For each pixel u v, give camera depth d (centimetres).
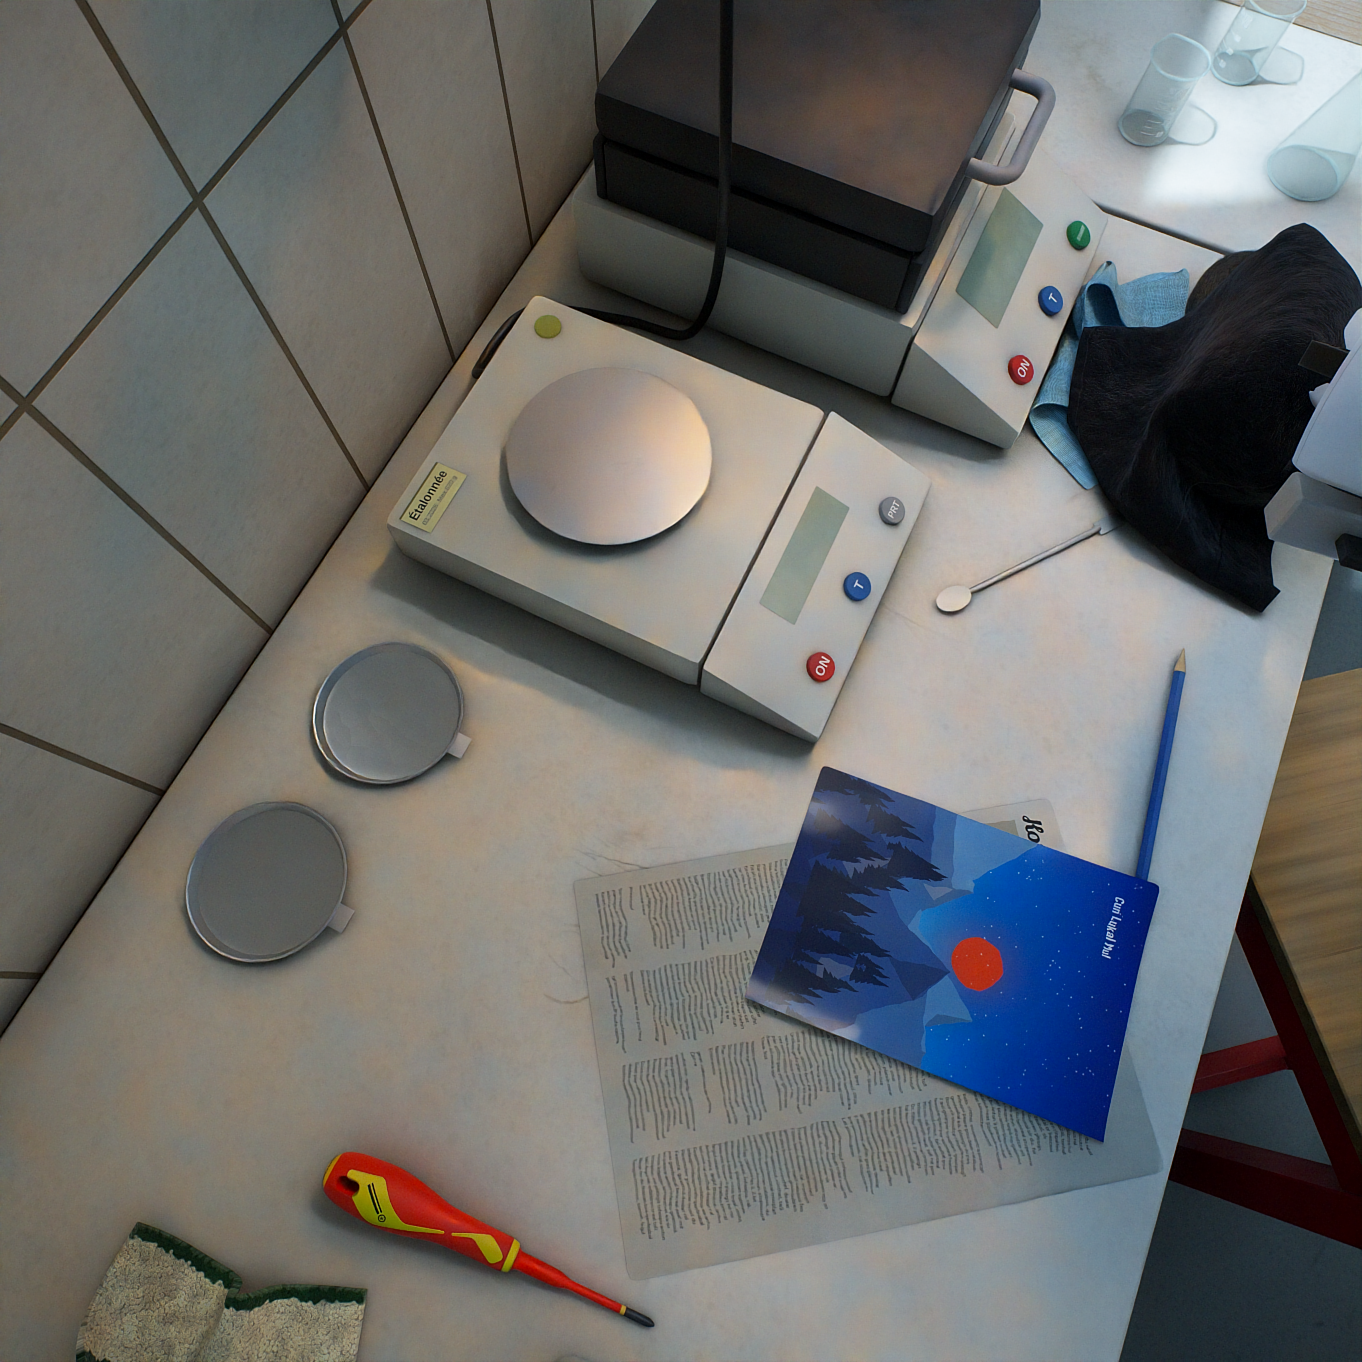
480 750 57.6
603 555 56.1
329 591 61.1
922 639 60.4
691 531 56.7
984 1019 52.6
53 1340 47.2
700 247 60.5
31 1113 50.6
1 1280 48.0
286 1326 47.0
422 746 57.6
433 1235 47.2
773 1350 47.4
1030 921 54.4
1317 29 79.2
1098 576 62.0
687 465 56.7
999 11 56.2
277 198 45.3
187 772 57.0
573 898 54.7
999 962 53.6
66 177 35.1
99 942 53.6
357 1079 51.4
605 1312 47.9
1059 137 75.0
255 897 54.5
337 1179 47.4
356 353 56.6
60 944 54.2
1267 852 68.7
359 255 52.9
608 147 57.0
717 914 54.4
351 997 52.8
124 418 42.4
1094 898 54.8
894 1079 51.6
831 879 55.1
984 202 63.1
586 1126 50.7
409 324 60.5
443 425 65.4
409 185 54.4
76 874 52.9
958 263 61.5
